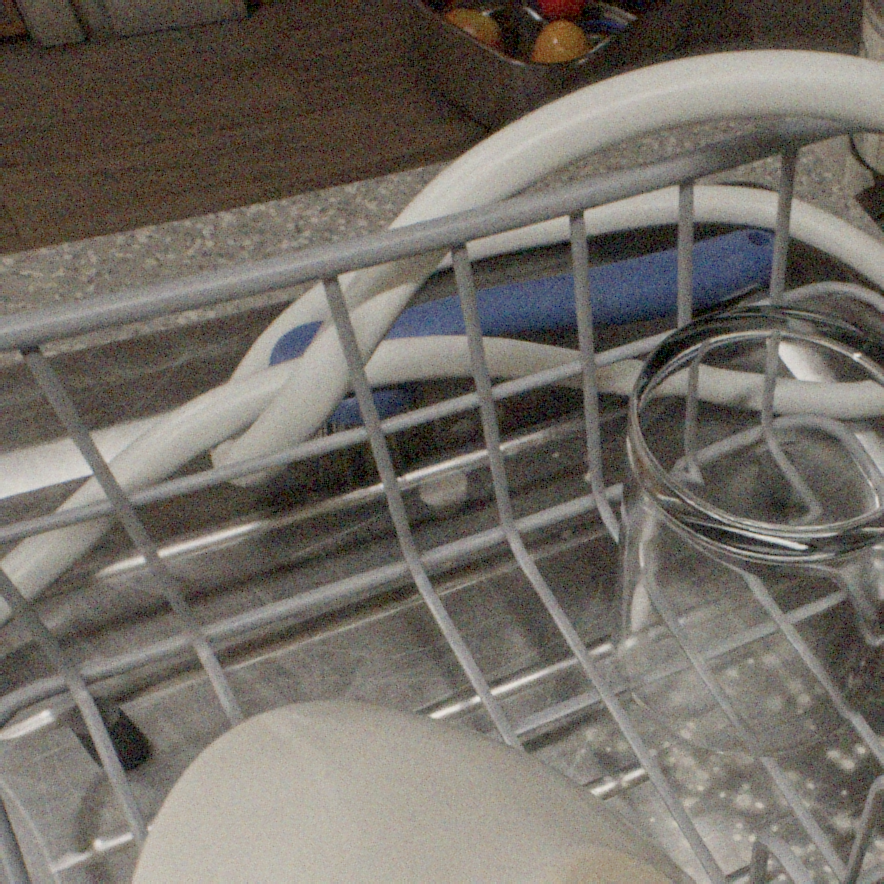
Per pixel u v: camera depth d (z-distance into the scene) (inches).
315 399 11.56
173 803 5.70
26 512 14.65
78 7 73.51
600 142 10.70
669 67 10.49
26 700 12.32
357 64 76.58
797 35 82.86
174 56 74.92
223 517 14.90
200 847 5.46
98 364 15.49
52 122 70.90
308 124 73.39
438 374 14.38
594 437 13.41
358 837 5.93
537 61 73.60
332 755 6.54
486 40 73.65
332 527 14.99
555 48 72.67
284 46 76.60
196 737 13.37
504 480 13.23
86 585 14.22
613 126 10.60
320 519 15.03
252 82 74.63
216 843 5.50
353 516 15.10
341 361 11.29
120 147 70.57
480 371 11.93
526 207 10.82
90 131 70.91
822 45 82.59
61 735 13.24
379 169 72.17
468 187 10.71
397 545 14.95
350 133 73.43
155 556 11.72
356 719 7.26
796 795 12.54
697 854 12.10
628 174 11.14
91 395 15.31
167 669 13.64
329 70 76.00
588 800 8.86
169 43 75.44
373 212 17.65
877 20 26.02
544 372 12.50
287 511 14.91
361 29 78.27
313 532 14.92
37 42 73.92
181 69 74.43
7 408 15.08
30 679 13.55
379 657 14.10
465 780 7.23
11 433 14.90
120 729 12.53
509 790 7.61
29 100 71.56
